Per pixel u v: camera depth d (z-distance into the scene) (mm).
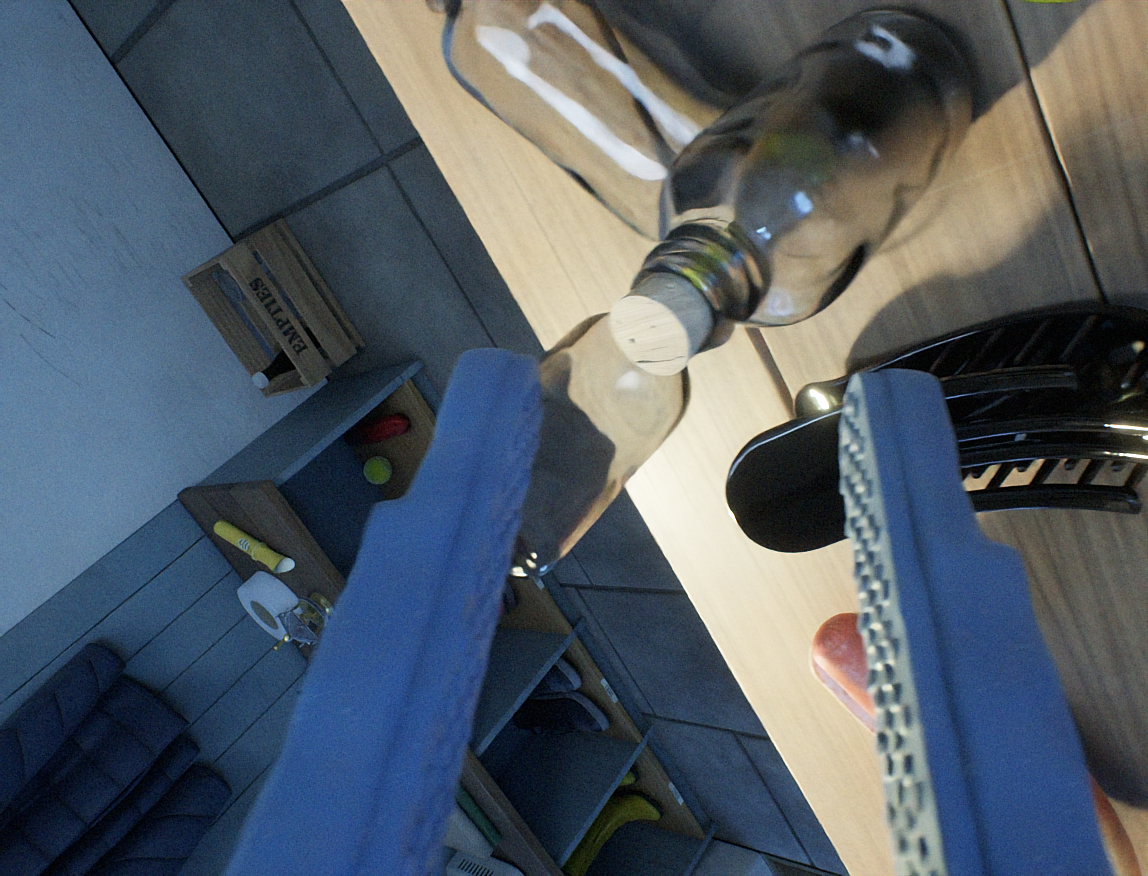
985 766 87
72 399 1983
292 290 2050
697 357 301
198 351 2163
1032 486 226
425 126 310
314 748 91
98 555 1996
